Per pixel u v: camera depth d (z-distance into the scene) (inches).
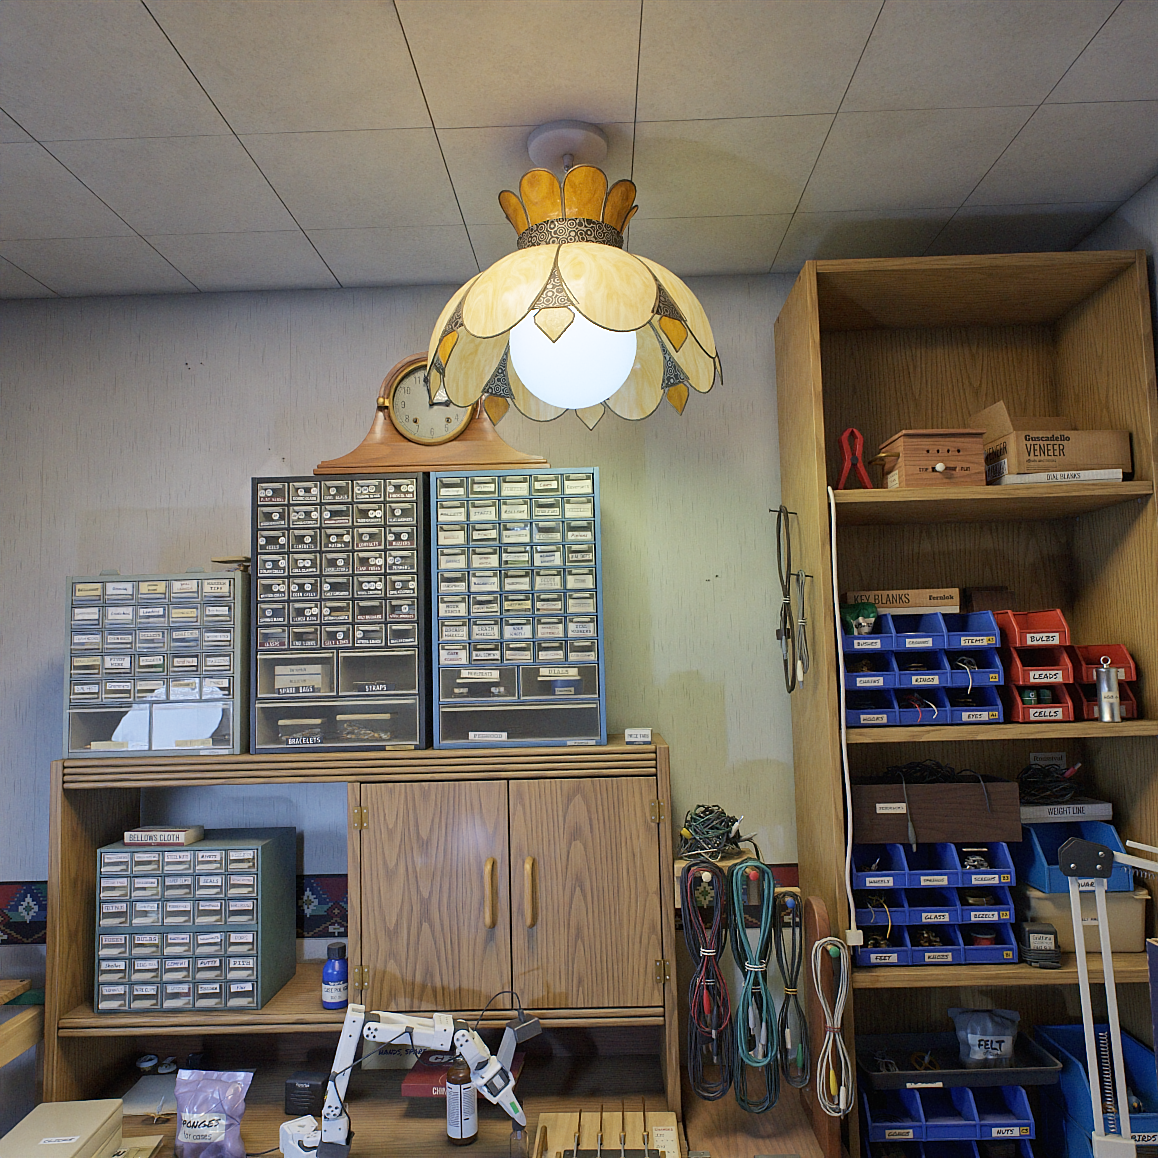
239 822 72.51
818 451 60.81
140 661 62.75
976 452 61.60
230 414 75.32
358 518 63.32
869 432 72.56
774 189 61.73
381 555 65.76
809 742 64.94
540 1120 57.95
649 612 73.30
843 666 59.13
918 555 71.67
